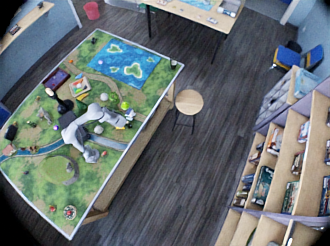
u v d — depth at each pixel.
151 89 1.611
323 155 1.079
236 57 3.084
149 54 1.795
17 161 1.242
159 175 2.129
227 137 2.398
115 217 1.890
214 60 3.016
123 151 1.344
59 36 2.905
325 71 1.831
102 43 1.844
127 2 3.406
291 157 1.433
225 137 2.396
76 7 3.564
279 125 1.958
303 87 1.685
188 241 1.824
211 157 2.263
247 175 1.927
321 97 1.299
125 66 1.711
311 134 1.145
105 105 1.462
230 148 2.330
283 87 2.041
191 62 2.964
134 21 3.378
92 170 1.266
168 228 1.875
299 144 1.490
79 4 3.619
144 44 3.096
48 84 1.567
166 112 2.348
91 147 1.342
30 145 1.310
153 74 1.688
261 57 3.133
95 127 1.356
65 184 1.197
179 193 2.050
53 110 1.461
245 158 2.280
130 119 1.461
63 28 2.898
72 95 1.538
